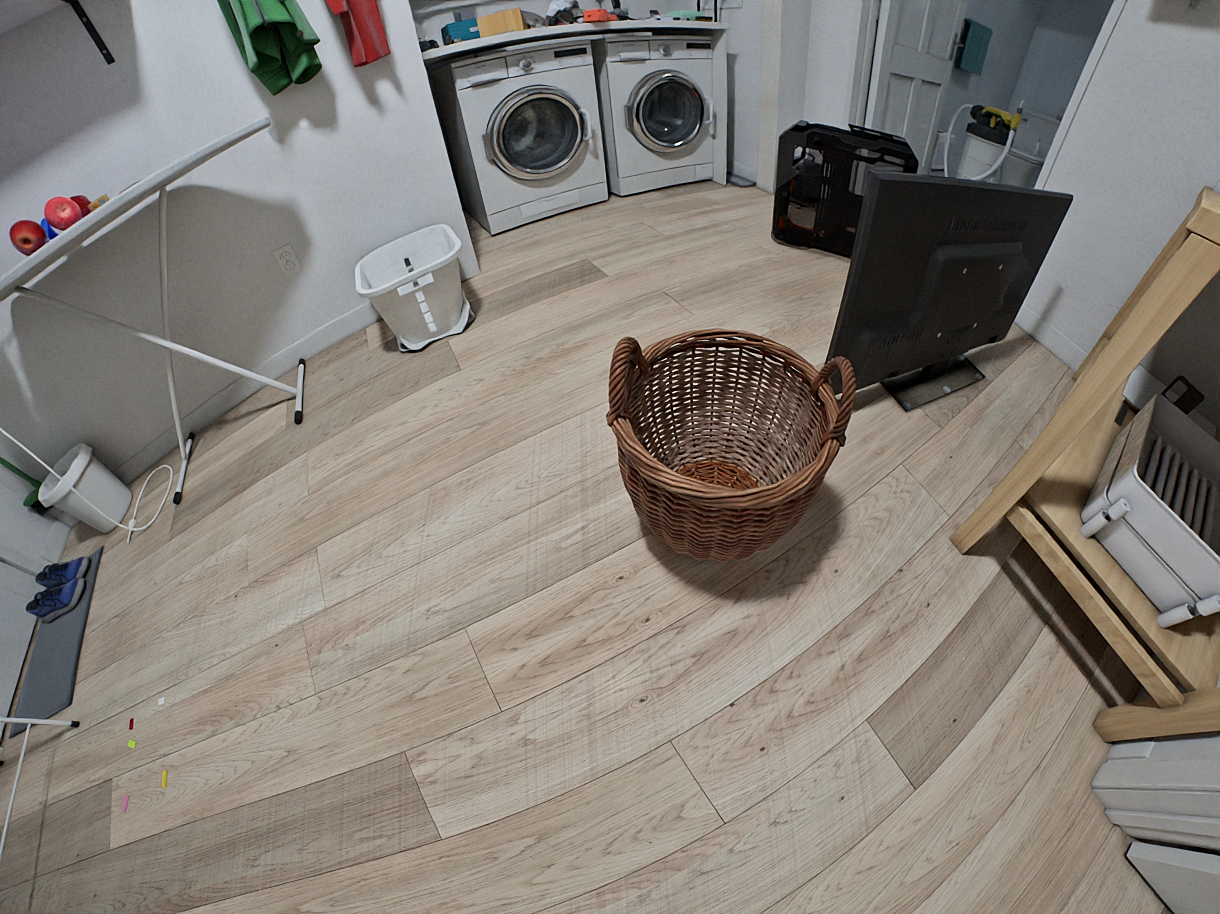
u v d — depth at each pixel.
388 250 1.307
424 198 1.267
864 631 0.709
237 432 1.238
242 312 1.147
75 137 0.485
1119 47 0.462
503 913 0.465
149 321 0.926
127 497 1.089
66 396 0.835
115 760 0.552
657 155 1.842
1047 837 0.385
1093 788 0.403
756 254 1.518
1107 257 0.782
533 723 0.680
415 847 0.534
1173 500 0.425
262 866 0.471
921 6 1.019
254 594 0.851
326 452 1.110
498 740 0.662
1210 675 0.310
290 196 0.994
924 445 0.939
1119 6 0.406
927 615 0.701
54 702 0.613
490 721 0.684
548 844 0.545
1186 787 0.255
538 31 1.096
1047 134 1.845
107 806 0.482
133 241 0.747
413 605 0.826
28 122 0.397
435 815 0.574
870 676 0.657
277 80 0.680
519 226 1.856
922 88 1.398
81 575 0.873
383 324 1.474
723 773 0.599
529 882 0.502
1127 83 0.493
